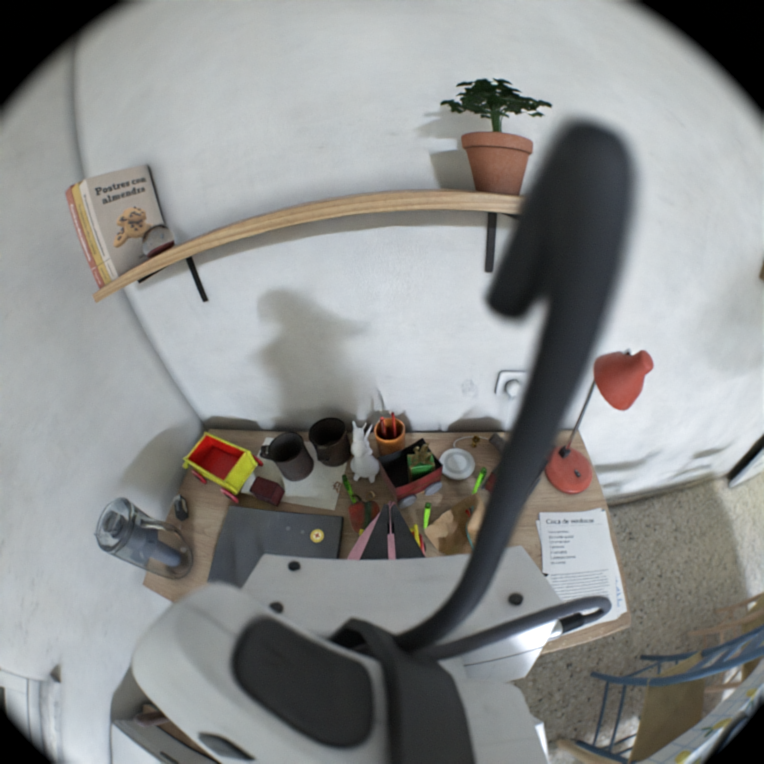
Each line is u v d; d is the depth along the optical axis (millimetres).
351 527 631
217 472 719
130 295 533
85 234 241
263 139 304
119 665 294
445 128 286
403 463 708
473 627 75
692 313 395
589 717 418
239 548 576
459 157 322
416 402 749
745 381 453
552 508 590
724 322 361
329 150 329
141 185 293
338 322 591
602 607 70
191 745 215
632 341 511
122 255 314
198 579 530
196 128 260
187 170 325
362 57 189
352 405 780
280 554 566
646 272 379
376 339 616
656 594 737
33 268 214
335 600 92
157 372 692
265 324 605
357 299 547
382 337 611
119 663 298
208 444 769
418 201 246
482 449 750
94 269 297
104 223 248
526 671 80
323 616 83
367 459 671
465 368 650
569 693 563
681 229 270
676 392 590
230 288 536
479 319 551
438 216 408
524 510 603
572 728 409
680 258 318
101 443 479
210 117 249
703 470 943
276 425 883
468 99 177
